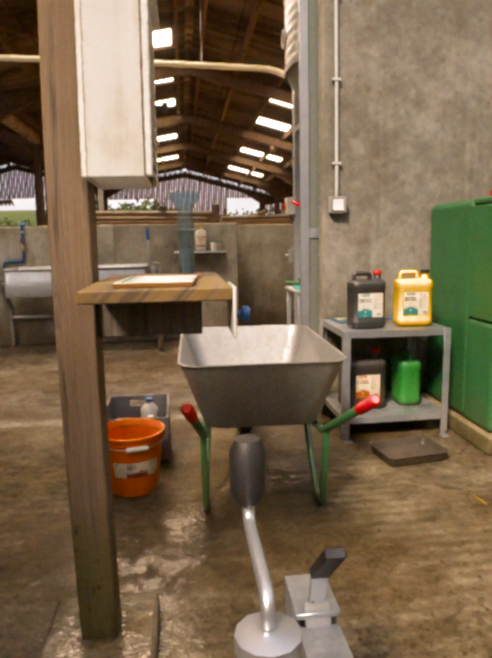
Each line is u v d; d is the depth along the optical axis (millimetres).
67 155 1143
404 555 1745
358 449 2659
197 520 2003
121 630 1349
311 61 3113
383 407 2921
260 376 1935
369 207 3096
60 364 1207
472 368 2687
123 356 4960
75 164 1148
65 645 1294
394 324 2901
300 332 2724
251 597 1553
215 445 2750
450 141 3091
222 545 1831
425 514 2006
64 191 1154
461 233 2747
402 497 2147
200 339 2708
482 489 2192
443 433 2833
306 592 891
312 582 825
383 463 2483
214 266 5686
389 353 3240
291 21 4100
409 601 1515
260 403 1989
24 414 3292
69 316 1194
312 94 3142
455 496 2140
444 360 2772
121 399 2873
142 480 2190
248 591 1581
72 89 1125
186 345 2505
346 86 2981
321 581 827
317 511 2053
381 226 3120
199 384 1932
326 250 3106
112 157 1074
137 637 1324
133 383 3997
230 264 5701
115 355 5010
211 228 5624
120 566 1714
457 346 2833
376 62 2979
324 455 2018
